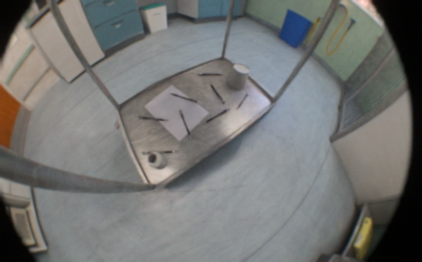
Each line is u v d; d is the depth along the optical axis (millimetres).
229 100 533
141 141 439
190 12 1197
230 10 388
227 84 576
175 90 548
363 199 298
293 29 1040
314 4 626
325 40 880
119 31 810
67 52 558
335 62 931
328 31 745
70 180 75
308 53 260
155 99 524
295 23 949
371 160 266
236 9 1274
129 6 652
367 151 300
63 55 541
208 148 437
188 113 496
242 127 455
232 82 550
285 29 1142
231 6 368
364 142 321
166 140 445
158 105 510
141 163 403
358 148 375
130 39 1008
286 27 1106
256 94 559
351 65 701
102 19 589
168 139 447
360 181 357
